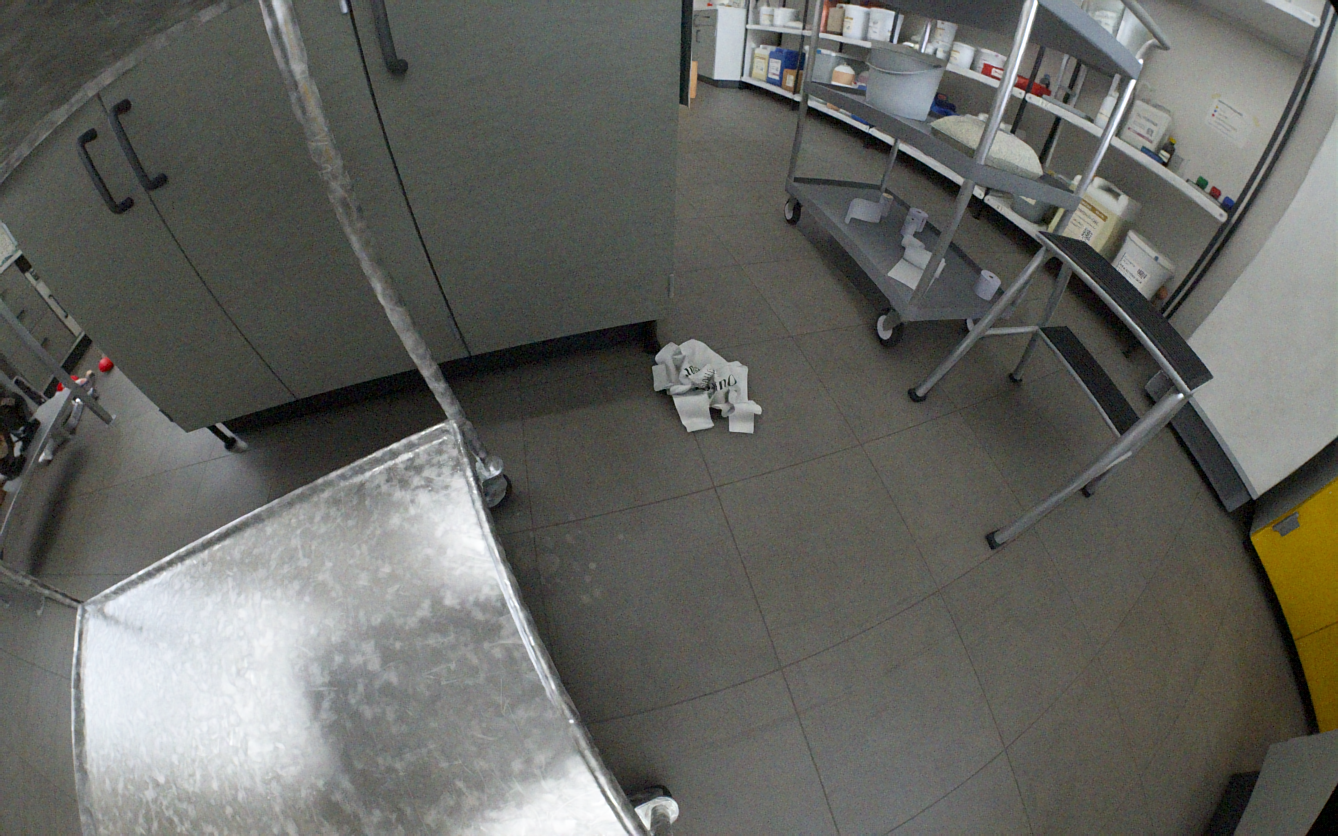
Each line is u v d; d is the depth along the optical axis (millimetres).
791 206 1276
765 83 3102
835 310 1024
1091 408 806
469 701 292
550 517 665
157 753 149
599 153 506
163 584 294
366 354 644
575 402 823
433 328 654
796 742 431
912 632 518
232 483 659
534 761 262
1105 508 606
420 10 288
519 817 226
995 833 268
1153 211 848
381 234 493
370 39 291
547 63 389
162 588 290
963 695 435
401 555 381
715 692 487
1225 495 492
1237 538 432
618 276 685
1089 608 474
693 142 1990
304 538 379
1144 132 690
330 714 258
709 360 891
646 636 543
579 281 672
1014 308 814
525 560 615
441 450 469
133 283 327
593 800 242
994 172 506
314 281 501
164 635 251
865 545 622
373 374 684
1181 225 730
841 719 446
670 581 598
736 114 2567
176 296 391
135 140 202
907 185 1785
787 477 713
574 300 700
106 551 461
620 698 483
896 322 857
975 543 603
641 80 435
